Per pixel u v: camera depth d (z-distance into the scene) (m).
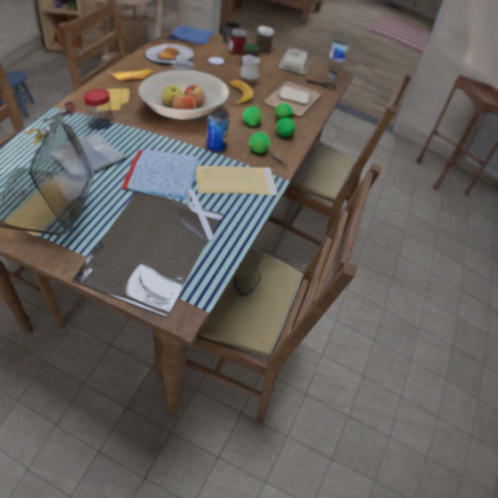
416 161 2.406
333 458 1.558
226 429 1.610
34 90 2.712
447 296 1.908
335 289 0.823
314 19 3.586
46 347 1.755
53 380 1.691
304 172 1.599
